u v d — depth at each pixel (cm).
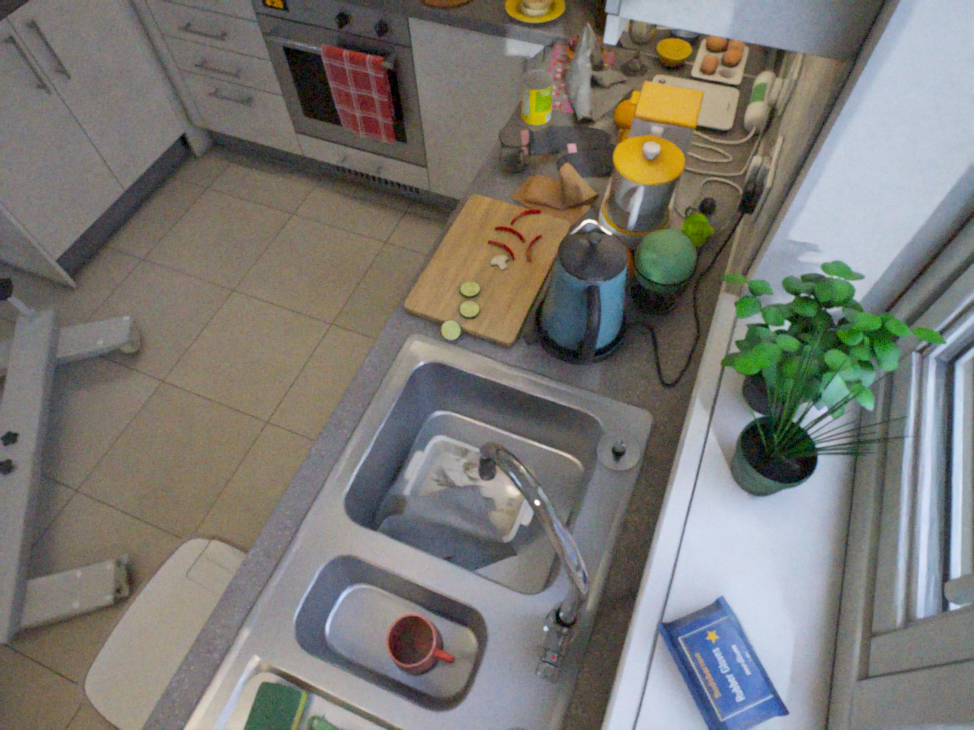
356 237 259.4
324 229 262.1
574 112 156.8
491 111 207.5
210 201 272.3
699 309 124.2
